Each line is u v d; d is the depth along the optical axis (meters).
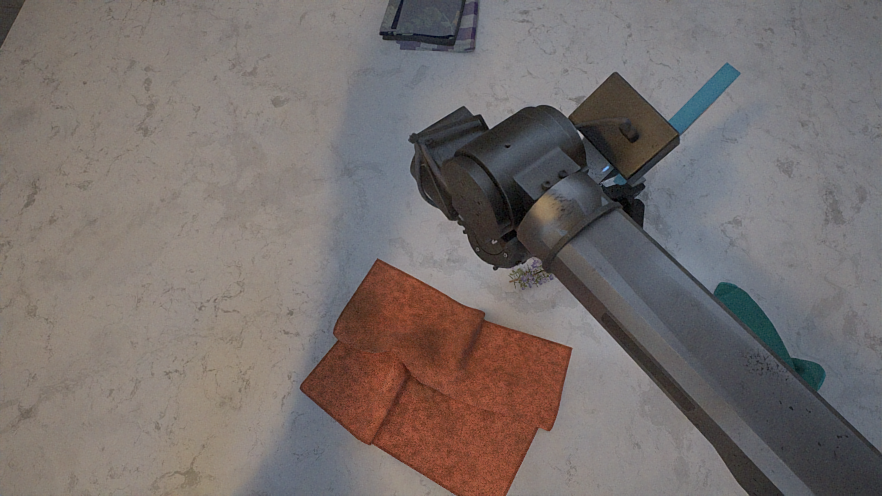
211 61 0.761
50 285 0.625
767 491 0.212
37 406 0.570
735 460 0.221
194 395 0.576
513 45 0.773
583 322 0.610
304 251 0.644
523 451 0.551
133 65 0.758
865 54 0.772
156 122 0.718
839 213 0.666
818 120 0.723
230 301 0.618
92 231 0.654
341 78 0.748
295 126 0.716
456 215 0.358
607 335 0.604
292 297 0.621
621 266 0.244
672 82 0.748
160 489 0.539
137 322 0.608
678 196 0.675
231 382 0.582
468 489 0.536
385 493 0.539
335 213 0.664
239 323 0.608
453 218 0.358
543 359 0.589
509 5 0.805
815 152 0.703
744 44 0.777
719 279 0.631
